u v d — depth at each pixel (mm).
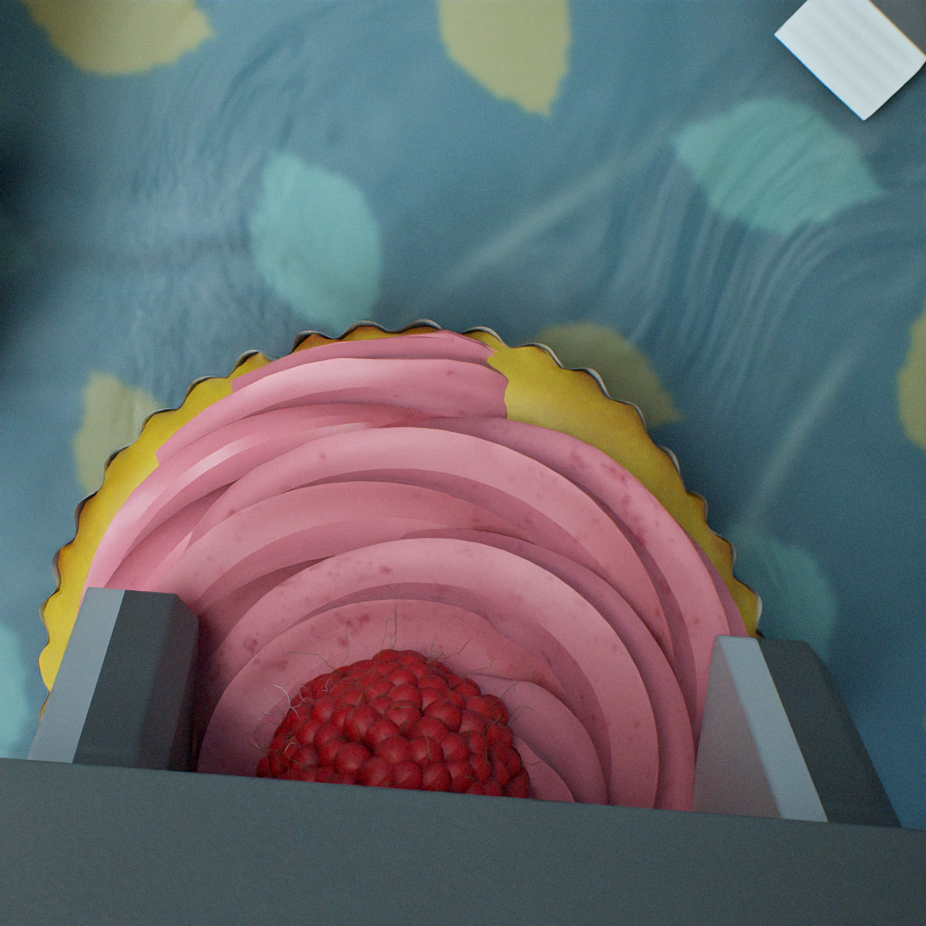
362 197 260
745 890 144
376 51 256
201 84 257
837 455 264
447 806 150
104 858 143
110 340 264
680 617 223
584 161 258
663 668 218
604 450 233
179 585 224
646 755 214
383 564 213
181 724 199
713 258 260
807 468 265
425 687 197
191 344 264
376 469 221
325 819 148
